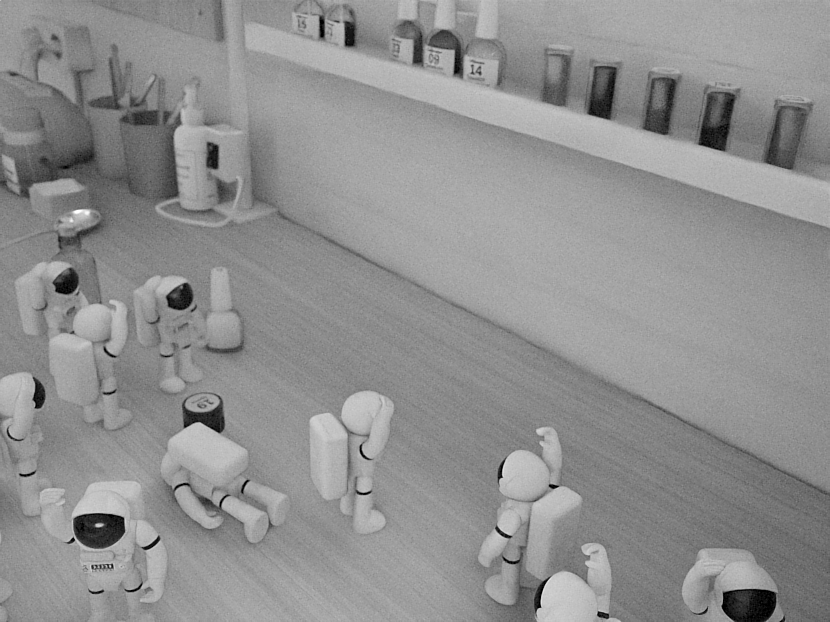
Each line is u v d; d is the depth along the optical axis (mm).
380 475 653
